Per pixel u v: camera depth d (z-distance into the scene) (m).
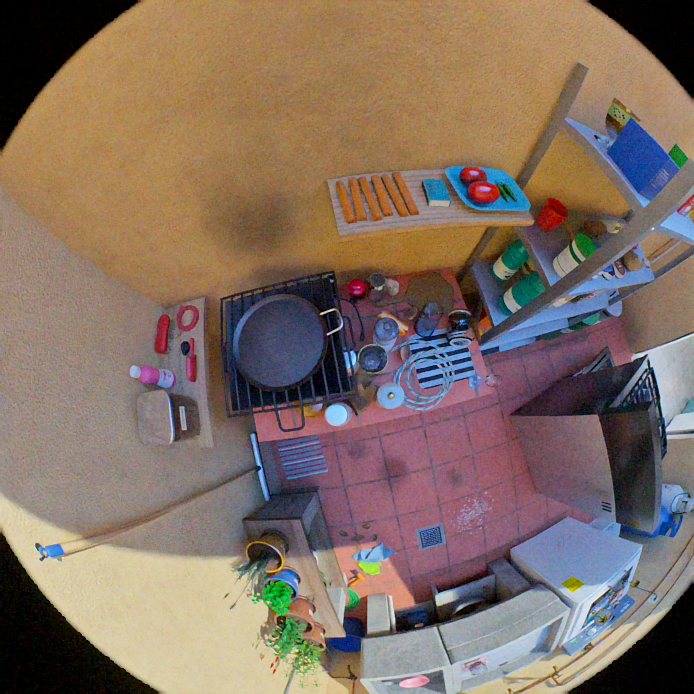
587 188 0.508
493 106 0.300
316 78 0.238
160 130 0.220
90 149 0.152
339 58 0.206
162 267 0.564
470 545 1.303
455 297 0.941
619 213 0.614
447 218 0.434
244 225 0.537
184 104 0.199
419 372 0.861
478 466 1.476
